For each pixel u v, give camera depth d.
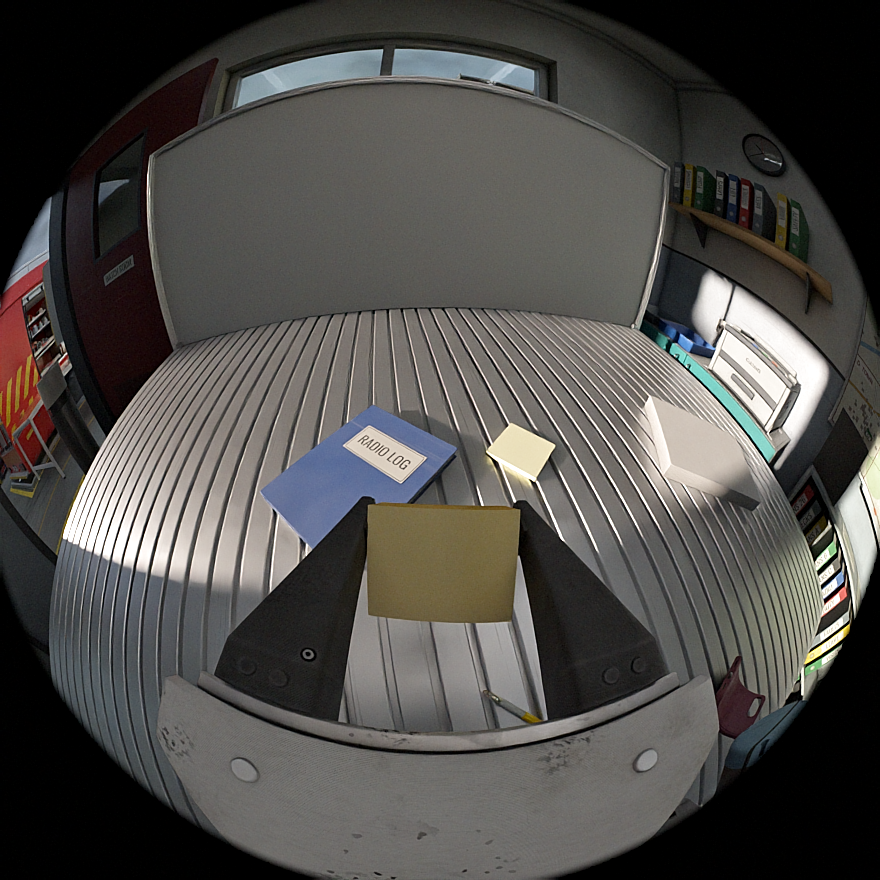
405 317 0.747
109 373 0.752
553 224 0.654
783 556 0.206
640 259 0.728
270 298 0.688
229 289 0.625
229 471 0.346
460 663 0.207
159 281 0.491
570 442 0.422
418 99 0.340
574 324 0.826
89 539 0.188
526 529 0.091
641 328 1.175
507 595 0.085
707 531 0.291
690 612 0.208
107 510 0.242
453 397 0.487
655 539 0.294
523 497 0.347
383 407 0.460
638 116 0.451
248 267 0.601
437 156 0.489
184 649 0.158
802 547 0.192
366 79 0.253
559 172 0.524
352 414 0.445
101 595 0.141
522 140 0.451
